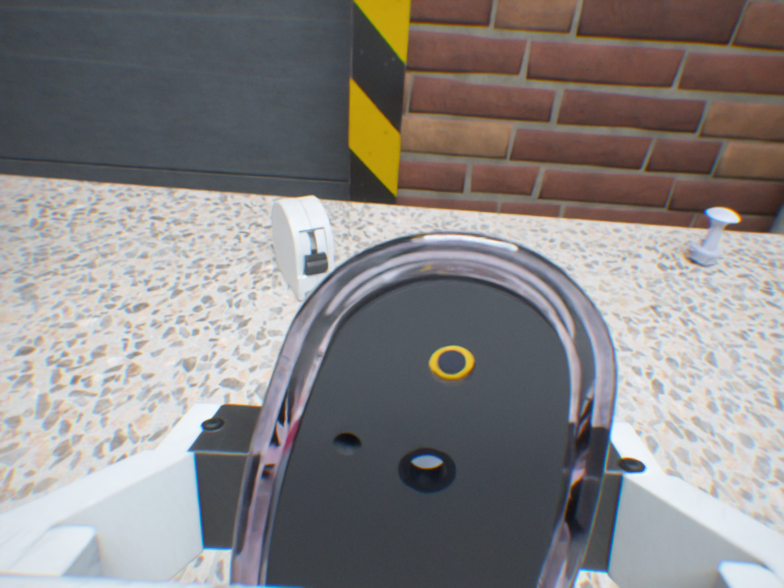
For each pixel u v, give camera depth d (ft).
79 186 1.612
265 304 1.168
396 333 0.173
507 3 2.288
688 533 0.219
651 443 0.906
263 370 0.992
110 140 3.372
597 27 2.337
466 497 0.200
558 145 2.630
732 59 2.406
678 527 0.222
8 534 0.197
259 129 3.325
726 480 0.852
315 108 3.250
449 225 1.561
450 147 2.639
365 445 0.192
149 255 1.307
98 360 0.985
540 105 2.525
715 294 1.333
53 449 0.815
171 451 0.256
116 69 3.135
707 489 0.835
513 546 0.210
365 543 0.213
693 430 0.938
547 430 0.186
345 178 3.501
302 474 0.199
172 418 0.881
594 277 1.363
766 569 0.188
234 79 3.160
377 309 0.170
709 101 2.519
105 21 2.994
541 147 2.636
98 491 0.223
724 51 2.402
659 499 0.229
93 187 1.613
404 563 0.216
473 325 0.170
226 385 0.953
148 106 3.252
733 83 2.464
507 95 2.502
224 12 2.963
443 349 0.177
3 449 0.810
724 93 2.497
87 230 1.390
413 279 0.170
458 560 0.214
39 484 0.764
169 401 0.912
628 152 2.647
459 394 0.181
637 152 2.647
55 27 3.014
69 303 1.124
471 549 0.211
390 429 0.189
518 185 2.751
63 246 1.315
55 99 3.235
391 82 2.442
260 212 1.548
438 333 0.172
